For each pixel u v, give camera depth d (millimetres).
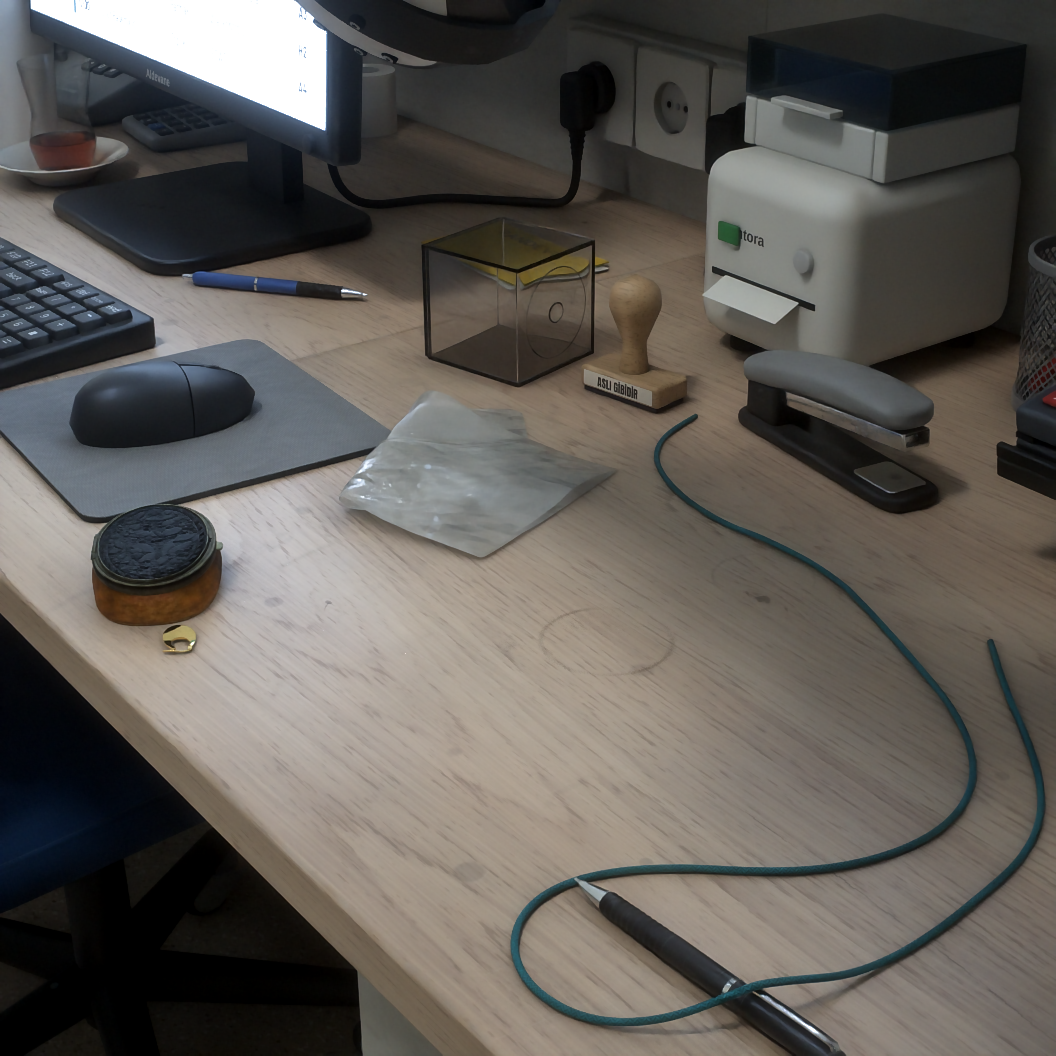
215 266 1321
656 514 962
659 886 681
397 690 806
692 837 709
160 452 1026
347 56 1142
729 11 1333
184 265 1307
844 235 1052
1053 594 881
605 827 715
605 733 775
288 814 723
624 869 686
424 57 542
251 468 1006
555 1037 609
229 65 1258
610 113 1418
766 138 1123
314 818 721
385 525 952
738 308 1106
